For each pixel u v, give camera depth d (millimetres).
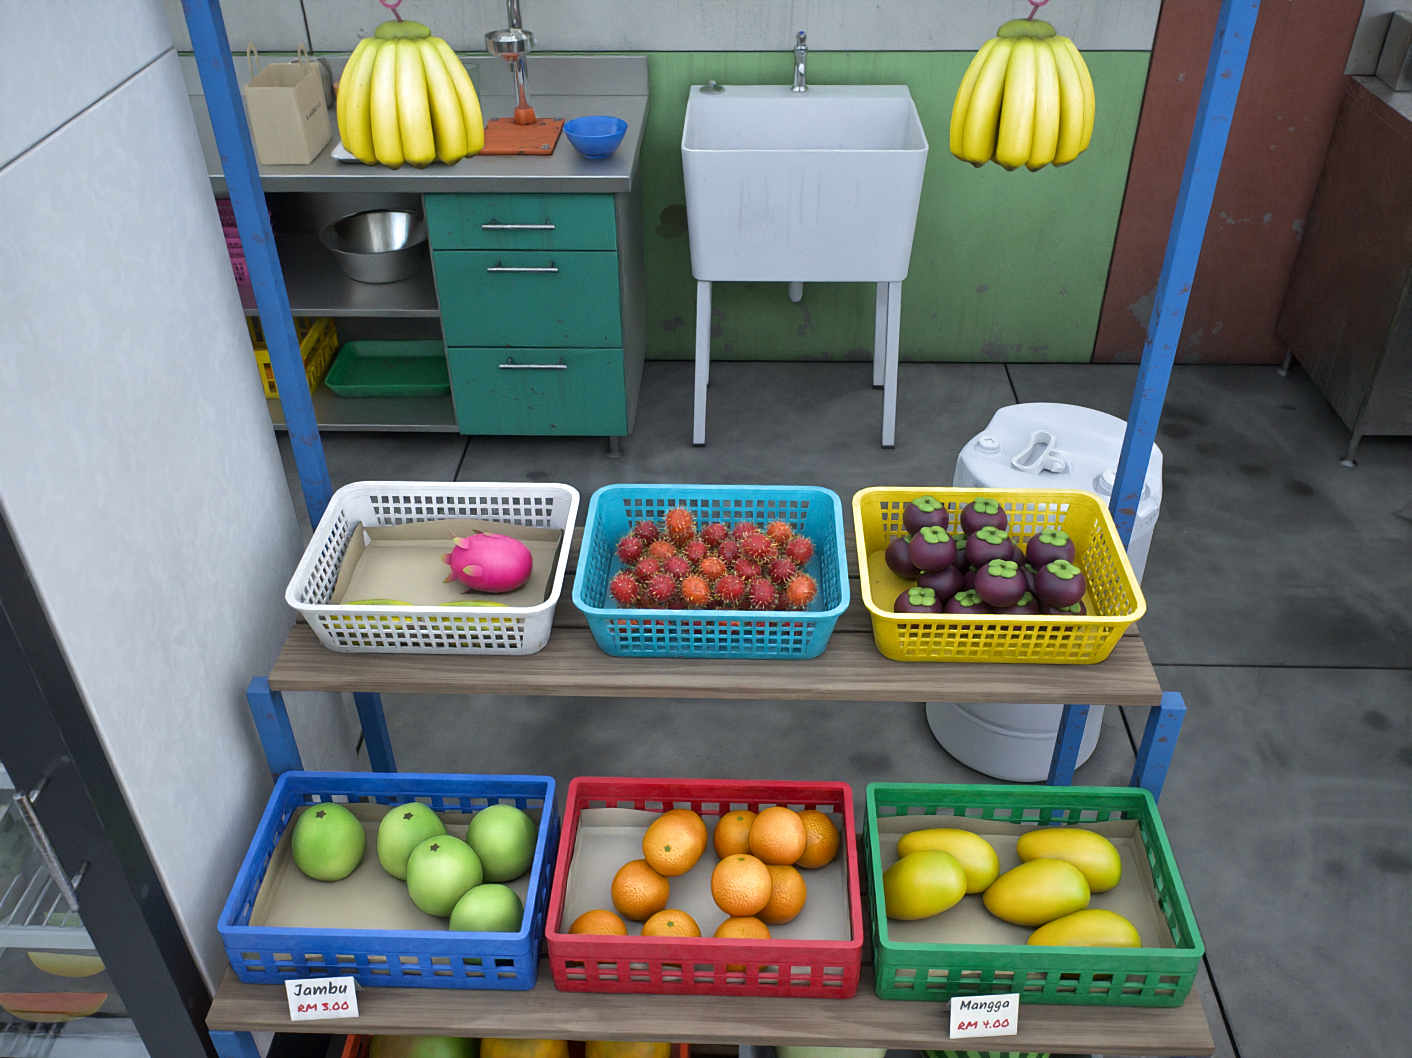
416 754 2452
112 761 1239
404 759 2442
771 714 2532
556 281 2964
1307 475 3223
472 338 3064
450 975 1402
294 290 3187
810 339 3715
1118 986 1358
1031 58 1242
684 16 3178
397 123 1278
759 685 1454
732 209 2936
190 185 1388
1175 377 3653
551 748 2462
